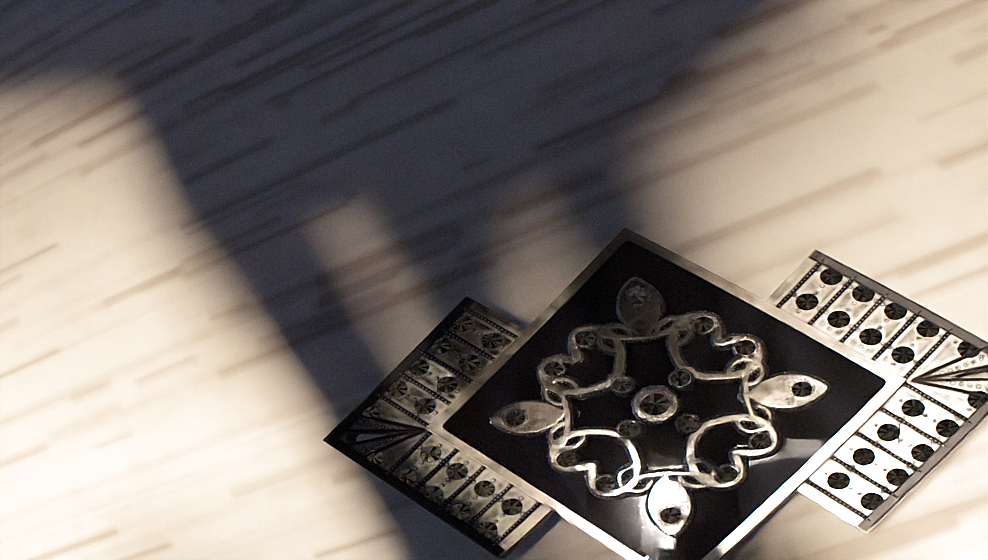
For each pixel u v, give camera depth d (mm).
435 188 110
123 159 129
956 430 79
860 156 89
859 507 82
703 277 90
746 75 95
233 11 124
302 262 116
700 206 97
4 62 140
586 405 94
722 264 95
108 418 126
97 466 125
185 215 124
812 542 89
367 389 111
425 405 102
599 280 94
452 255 108
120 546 123
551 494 94
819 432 84
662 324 90
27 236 134
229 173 122
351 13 116
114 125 130
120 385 125
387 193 112
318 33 118
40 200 134
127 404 125
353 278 113
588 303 95
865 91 90
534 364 96
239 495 117
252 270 119
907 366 81
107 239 129
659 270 92
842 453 83
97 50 133
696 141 97
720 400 88
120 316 126
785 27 93
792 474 84
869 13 90
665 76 99
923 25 87
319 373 114
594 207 102
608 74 102
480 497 98
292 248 117
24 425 131
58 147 134
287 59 120
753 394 86
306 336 115
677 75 98
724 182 96
